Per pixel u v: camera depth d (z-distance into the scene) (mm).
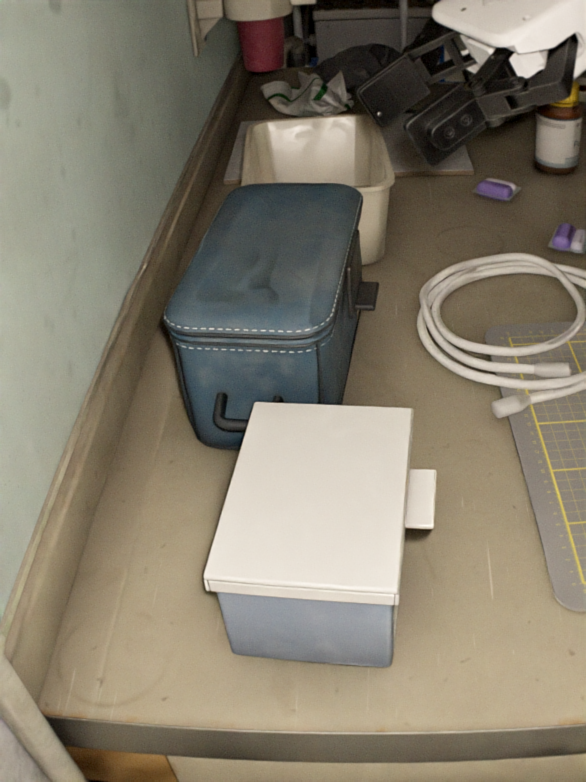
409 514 445
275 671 457
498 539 520
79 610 498
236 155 1020
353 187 730
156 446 614
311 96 1114
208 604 498
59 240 541
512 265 769
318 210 640
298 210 647
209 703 442
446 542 522
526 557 507
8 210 459
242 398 567
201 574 516
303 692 445
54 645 478
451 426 608
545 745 426
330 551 422
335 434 492
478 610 479
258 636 449
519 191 905
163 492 576
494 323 706
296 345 526
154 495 574
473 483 561
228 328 527
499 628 467
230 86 1132
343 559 417
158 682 455
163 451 609
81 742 457
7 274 460
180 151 887
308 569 414
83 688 453
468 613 478
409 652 460
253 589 416
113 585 513
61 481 524
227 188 959
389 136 1036
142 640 479
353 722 427
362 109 1142
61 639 481
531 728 414
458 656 455
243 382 557
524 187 913
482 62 460
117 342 646
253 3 880
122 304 683
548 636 459
